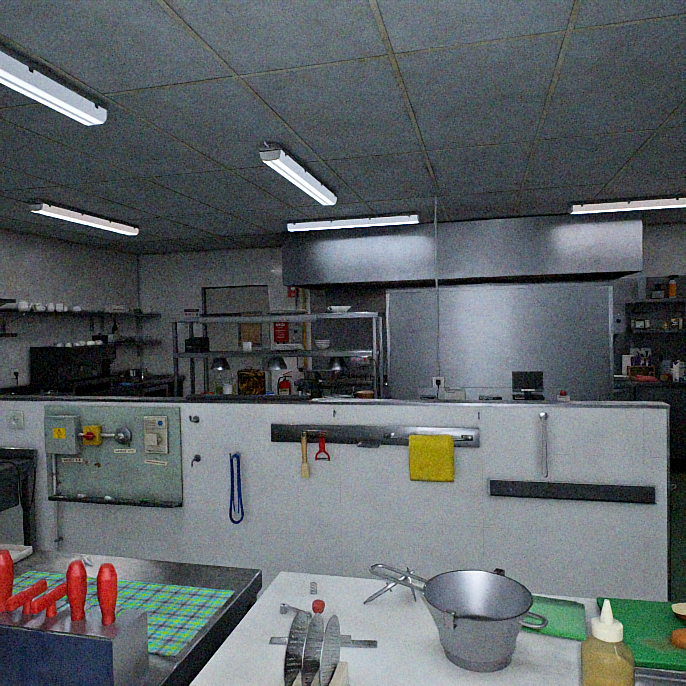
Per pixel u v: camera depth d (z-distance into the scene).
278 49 2.048
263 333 7.282
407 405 2.386
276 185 4.044
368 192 4.327
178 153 3.246
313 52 2.076
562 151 3.380
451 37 1.990
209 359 7.478
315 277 5.993
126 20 1.831
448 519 2.361
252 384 4.633
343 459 2.461
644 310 6.151
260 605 1.294
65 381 5.732
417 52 2.089
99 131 2.855
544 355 4.281
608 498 2.187
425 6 1.790
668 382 5.470
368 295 6.877
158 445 2.648
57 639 0.959
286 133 2.949
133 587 1.392
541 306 4.273
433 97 2.520
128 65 2.145
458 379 4.441
